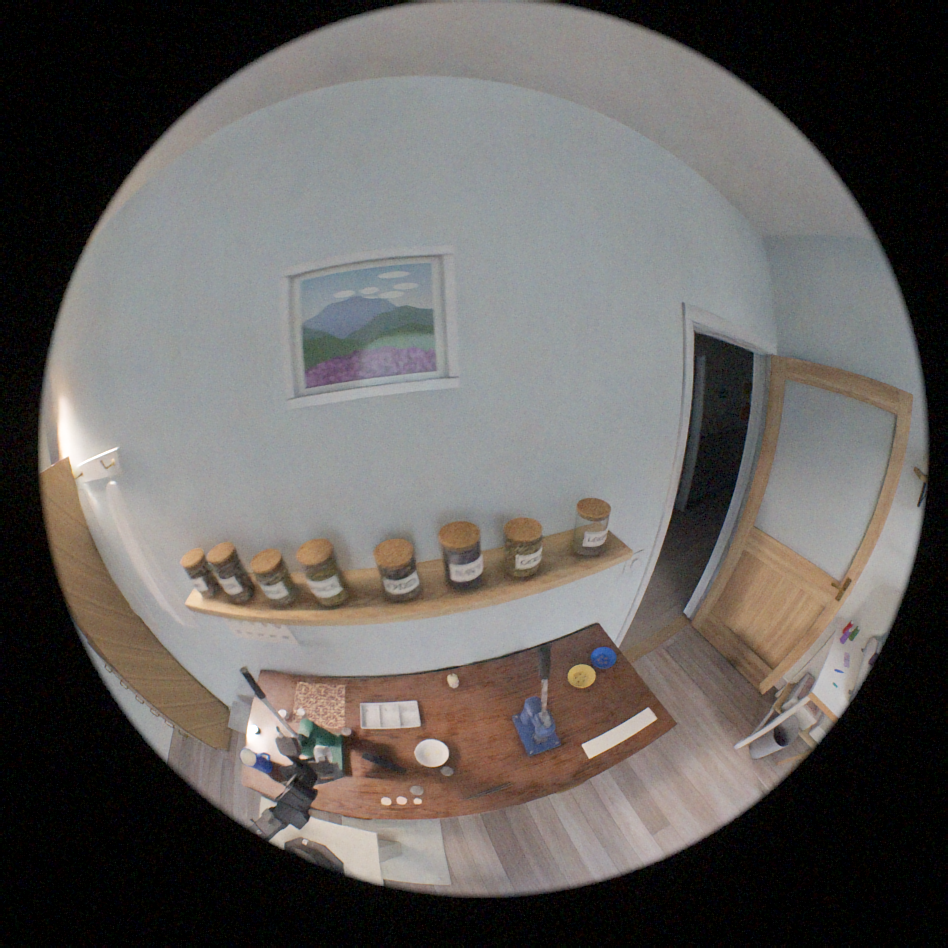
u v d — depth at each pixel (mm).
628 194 475
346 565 576
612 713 523
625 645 1488
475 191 412
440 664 773
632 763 610
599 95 264
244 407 419
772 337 840
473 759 433
